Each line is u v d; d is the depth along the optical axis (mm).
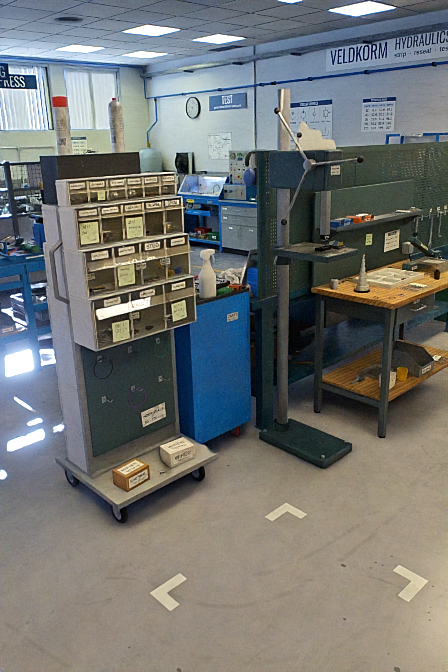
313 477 3227
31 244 5074
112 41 8151
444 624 2236
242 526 2837
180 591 2440
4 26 6909
